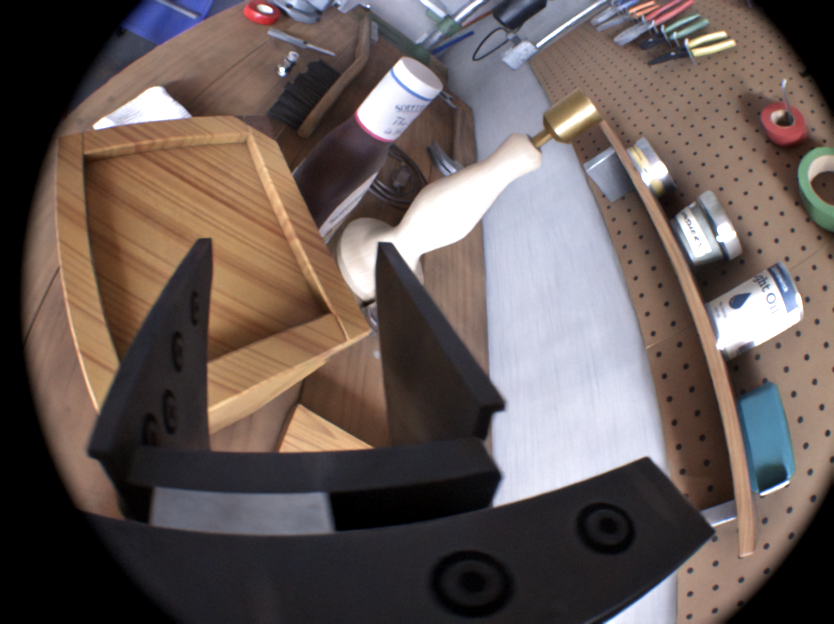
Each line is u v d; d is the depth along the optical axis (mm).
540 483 418
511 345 561
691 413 300
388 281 100
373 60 762
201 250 85
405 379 86
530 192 686
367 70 716
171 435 52
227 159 164
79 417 169
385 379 103
